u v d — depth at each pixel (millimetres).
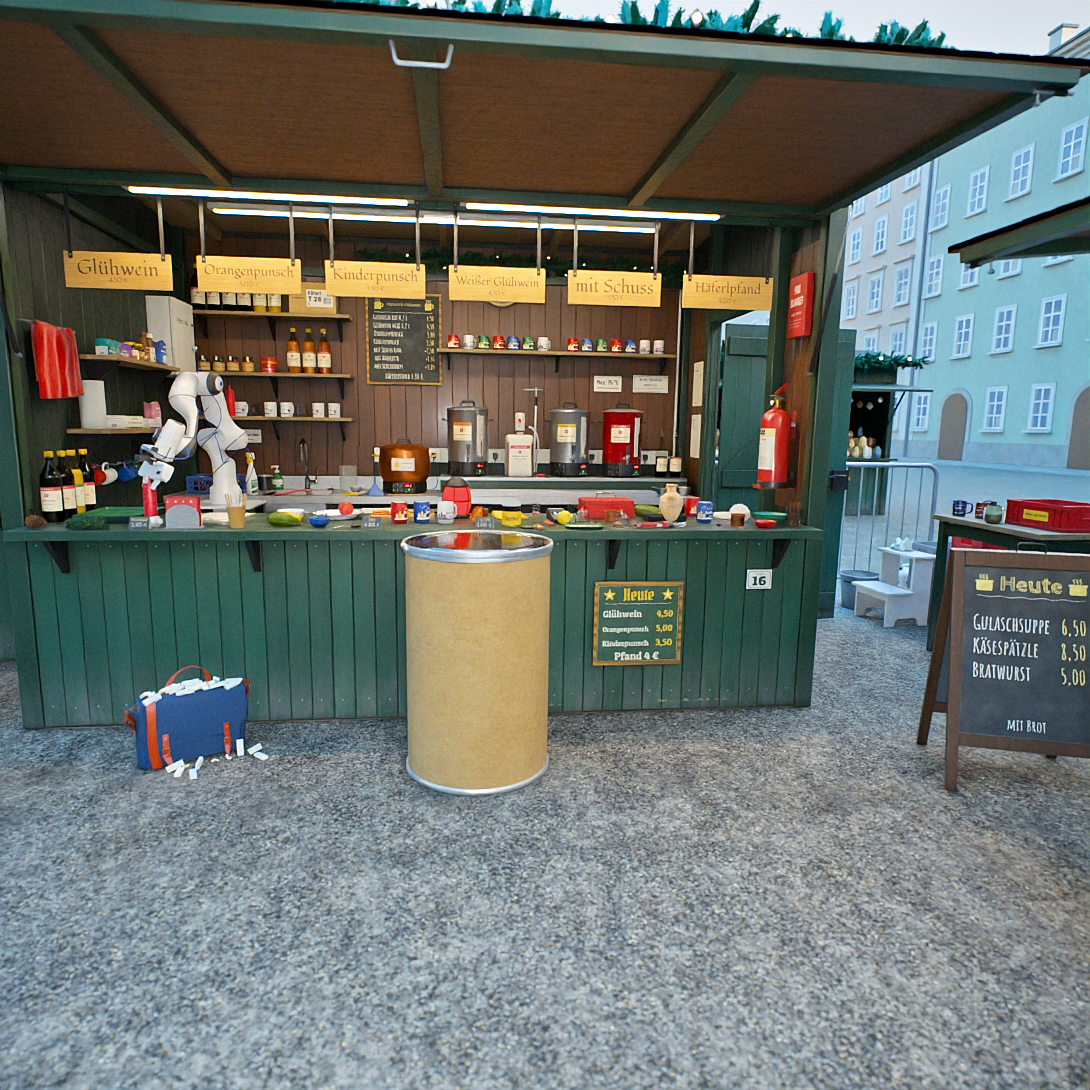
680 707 3612
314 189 2973
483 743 2734
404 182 2970
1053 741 2779
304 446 5203
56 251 3481
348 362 5241
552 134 2431
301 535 3117
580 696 3541
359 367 5255
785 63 1835
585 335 5395
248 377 5183
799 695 3662
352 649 3382
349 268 3364
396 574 3351
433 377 5312
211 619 3289
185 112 2300
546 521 3490
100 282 3259
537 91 2107
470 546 2759
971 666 2856
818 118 2264
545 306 5332
